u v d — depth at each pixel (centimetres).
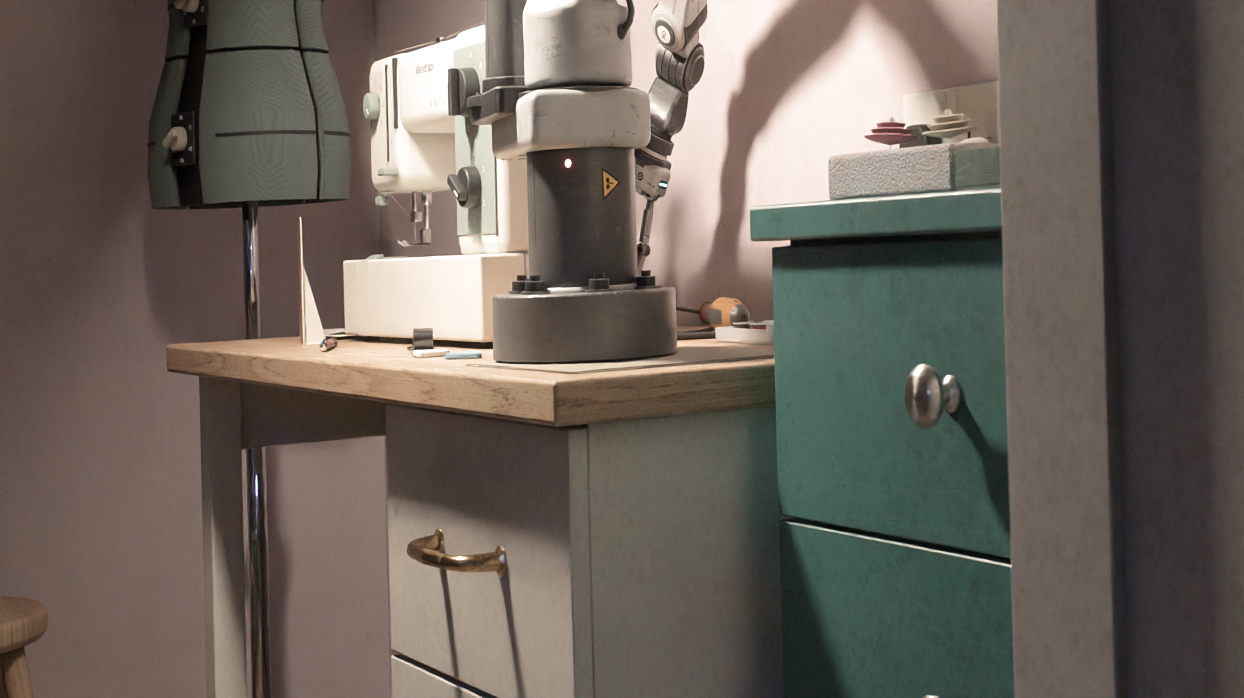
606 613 139.6
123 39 291.1
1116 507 82.7
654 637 141.8
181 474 294.5
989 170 118.3
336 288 308.9
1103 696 83.2
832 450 132.7
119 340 289.7
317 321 214.0
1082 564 84.2
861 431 129.6
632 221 158.0
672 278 226.6
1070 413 84.7
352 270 216.4
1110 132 83.0
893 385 126.2
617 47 156.6
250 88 253.0
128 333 290.5
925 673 123.7
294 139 253.3
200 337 296.6
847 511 131.2
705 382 142.4
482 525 152.3
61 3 286.1
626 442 140.8
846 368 131.0
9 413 280.7
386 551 312.7
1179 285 79.7
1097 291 83.0
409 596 166.6
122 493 289.5
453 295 190.5
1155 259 80.9
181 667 293.8
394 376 163.3
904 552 125.5
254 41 255.0
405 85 210.9
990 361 117.3
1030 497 87.2
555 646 140.8
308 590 305.2
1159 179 80.6
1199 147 78.5
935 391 118.2
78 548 285.7
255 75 253.6
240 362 203.4
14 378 281.2
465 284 187.8
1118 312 82.9
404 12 301.3
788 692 138.3
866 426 129.1
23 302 282.2
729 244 214.9
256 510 265.3
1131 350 82.3
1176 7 79.6
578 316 151.3
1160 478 80.9
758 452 147.3
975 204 116.6
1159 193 80.6
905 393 120.3
